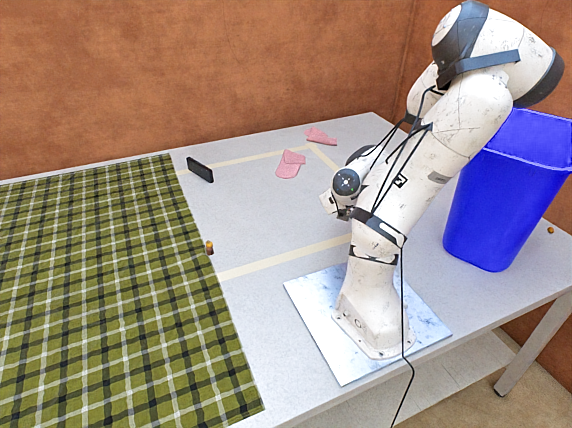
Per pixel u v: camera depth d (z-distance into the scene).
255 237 1.192
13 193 1.382
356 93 2.046
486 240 1.018
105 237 1.186
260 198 1.368
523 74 0.570
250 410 0.759
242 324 0.927
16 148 1.488
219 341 0.887
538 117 1.072
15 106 1.406
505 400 1.609
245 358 0.852
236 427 0.734
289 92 1.866
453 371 1.469
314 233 1.210
